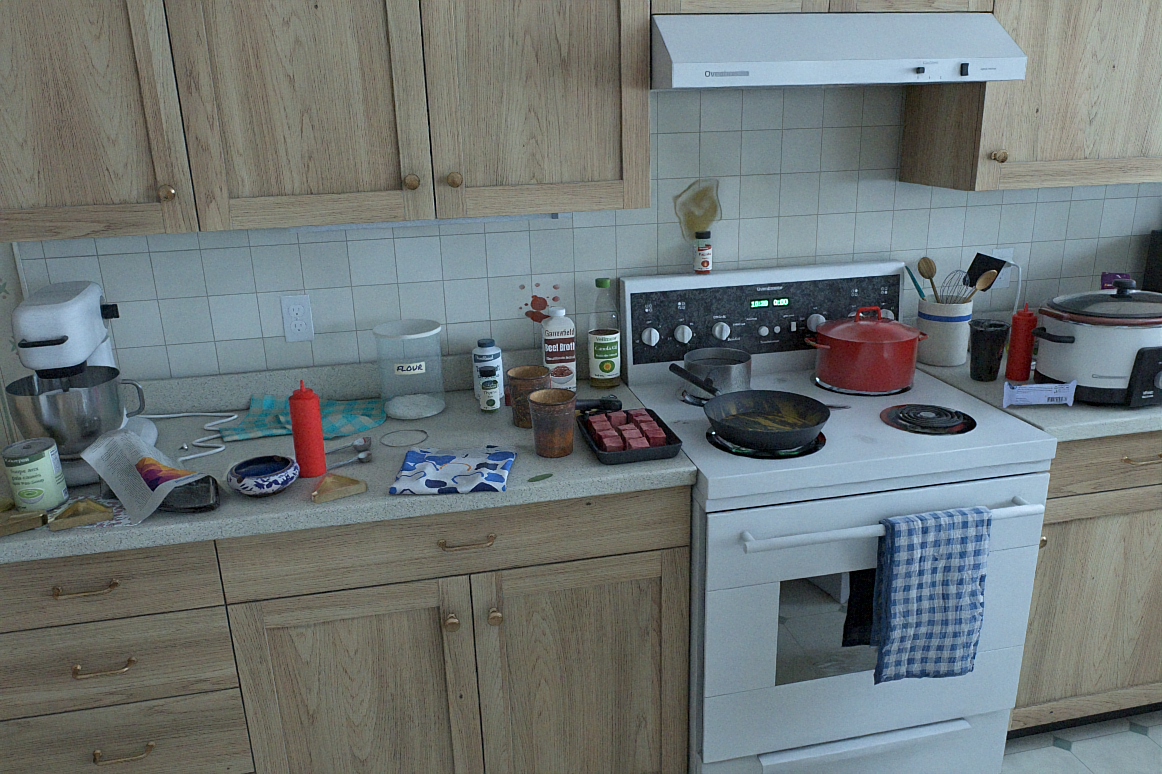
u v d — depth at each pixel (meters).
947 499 1.777
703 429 1.892
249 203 1.674
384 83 1.668
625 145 1.789
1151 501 1.998
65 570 1.527
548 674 1.807
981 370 2.126
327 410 2.064
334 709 1.728
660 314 2.169
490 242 2.106
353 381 2.121
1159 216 2.474
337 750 1.757
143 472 1.557
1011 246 2.404
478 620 1.726
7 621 1.532
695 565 1.769
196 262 1.982
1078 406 1.949
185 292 1.996
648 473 1.670
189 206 1.653
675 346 2.194
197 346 2.036
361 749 1.768
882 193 2.278
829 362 2.095
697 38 1.689
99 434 1.685
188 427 1.981
